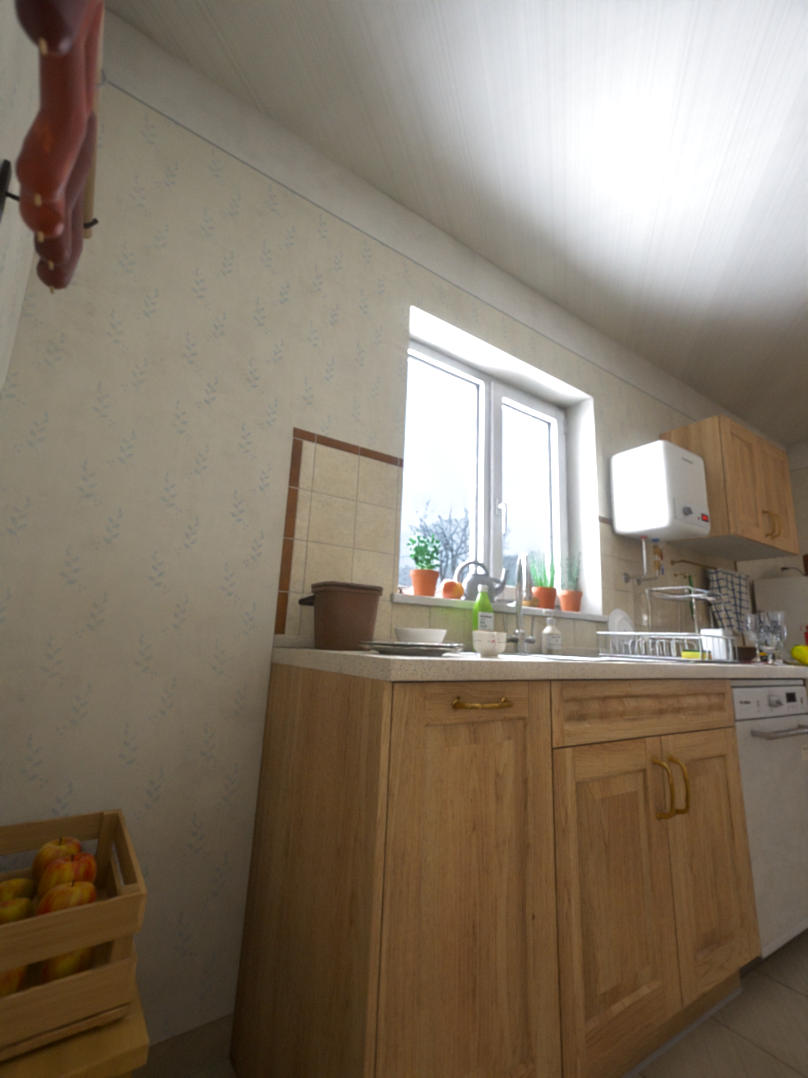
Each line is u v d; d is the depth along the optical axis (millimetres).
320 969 873
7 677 1012
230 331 1396
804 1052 1235
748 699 1607
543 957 957
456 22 1328
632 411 2616
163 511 1223
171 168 1372
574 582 2160
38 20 350
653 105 1506
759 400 3185
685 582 2656
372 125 1588
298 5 1308
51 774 1028
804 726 1782
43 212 452
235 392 1376
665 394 2858
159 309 1294
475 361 2151
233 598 1287
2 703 1002
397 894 803
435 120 1566
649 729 1273
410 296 1817
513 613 1855
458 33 1350
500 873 930
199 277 1369
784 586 2938
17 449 1078
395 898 800
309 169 1641
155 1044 1062
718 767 1444
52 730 1039
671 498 2107
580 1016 987
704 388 3062
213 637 1245
